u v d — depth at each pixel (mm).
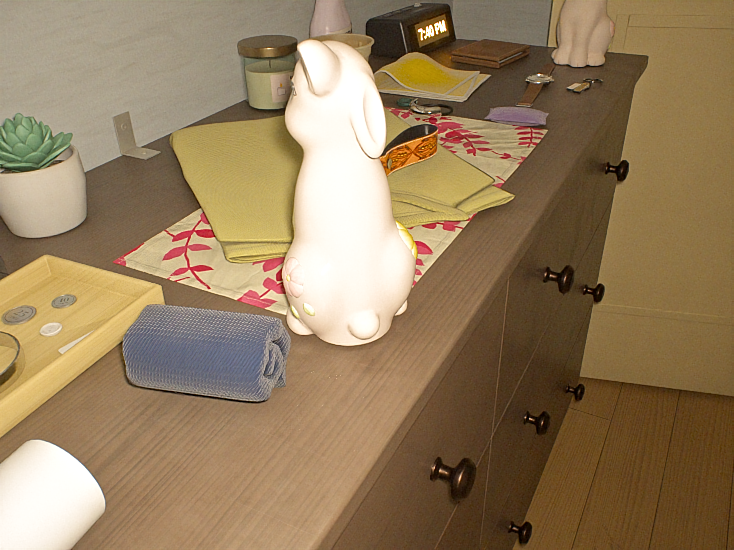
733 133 1258
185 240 586
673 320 1492
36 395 403
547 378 1002
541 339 865
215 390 378
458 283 516
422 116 837
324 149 392
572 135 787
